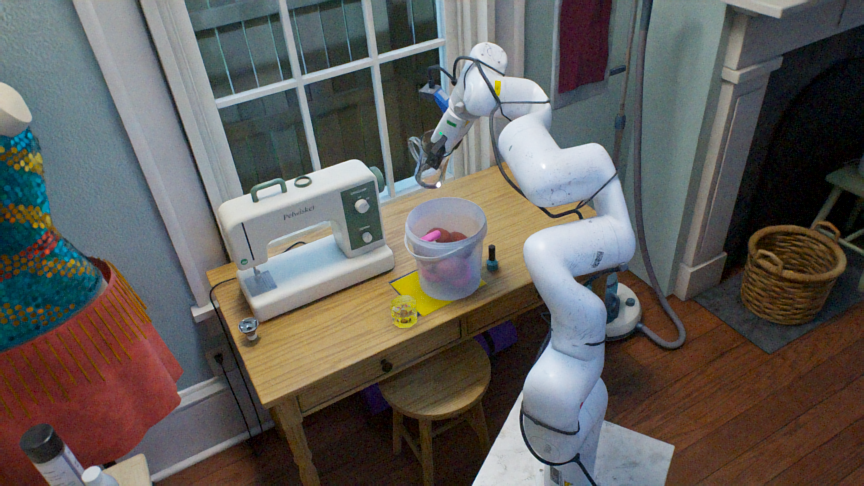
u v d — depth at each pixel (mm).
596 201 1001
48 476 1103
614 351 2377
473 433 2139
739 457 2000
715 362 2302
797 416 2102
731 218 2493
